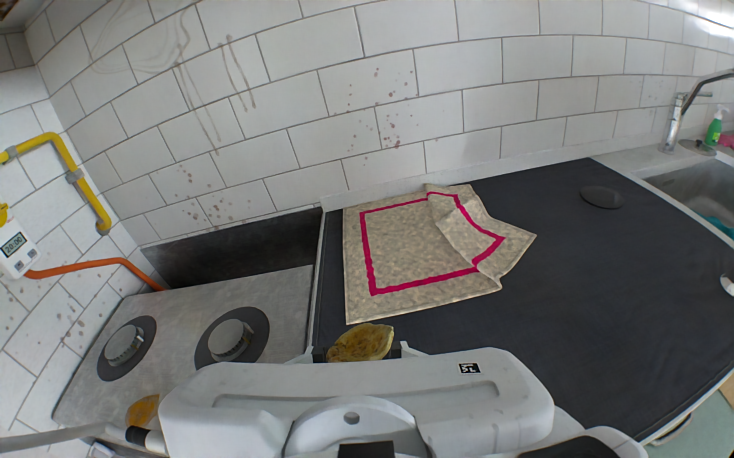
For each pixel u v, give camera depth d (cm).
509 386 10.3
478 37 44.2
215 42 41.7
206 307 48.7
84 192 48.5
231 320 42.2
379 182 61.3
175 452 7.6
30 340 29.9
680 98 42.4
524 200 50.1
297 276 51.5
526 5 40.2
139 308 52.1
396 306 35.7
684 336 18.8
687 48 40.0
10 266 25.0
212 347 37.7
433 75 48.4
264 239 68.1
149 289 68.0
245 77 46.1
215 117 49.8
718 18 31.7
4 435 16.6
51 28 31.7
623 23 39.8
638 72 46.2
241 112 49.9
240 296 49.7
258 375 13.1
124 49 39.1
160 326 46.1
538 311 29.6
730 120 51.1
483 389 10.8
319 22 41.8
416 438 8.5
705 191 52.8
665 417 13.9
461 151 58.0
